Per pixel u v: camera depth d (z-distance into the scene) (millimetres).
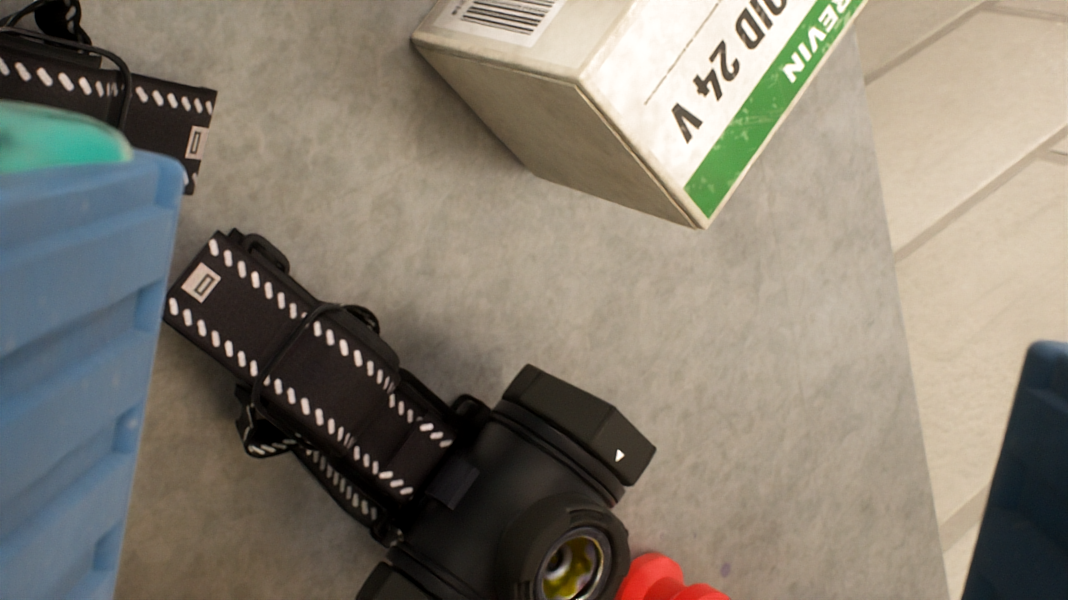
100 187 56
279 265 378
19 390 52
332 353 360
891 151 1136
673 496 491
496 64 355
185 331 351
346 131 379
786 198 485
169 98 330
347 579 418
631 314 457
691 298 471
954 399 868
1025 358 67
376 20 375
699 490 498
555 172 400
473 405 413
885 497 563
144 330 66
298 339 362
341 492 406
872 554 568
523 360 435
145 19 339
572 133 361
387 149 388
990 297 943
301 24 363
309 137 373
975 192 1058
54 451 55
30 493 56
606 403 388
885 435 552
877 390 542
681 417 483
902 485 568
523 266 426
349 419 364
